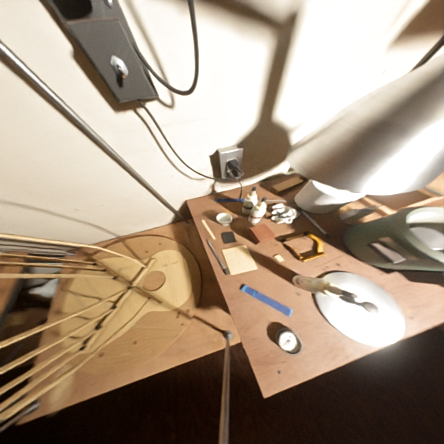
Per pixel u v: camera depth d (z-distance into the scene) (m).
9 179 0.247
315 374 0.218
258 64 0.196
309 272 0.308
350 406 0.692
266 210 0.421
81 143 0.226
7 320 0.802
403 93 0.129
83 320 0.403
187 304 0.411
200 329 0.392
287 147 0.378
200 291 0.429
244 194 0.469
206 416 0.704
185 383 0.776
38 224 0.381
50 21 0.126
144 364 0.357
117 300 0.428
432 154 0.140
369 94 0.153
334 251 0.332
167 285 0.445
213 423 0.690
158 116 0.221
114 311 0.401
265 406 0.710
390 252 0.229
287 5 0.156
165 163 0.311
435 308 0.256
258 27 0.165
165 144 0.269
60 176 0.269
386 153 0.147
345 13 0.174
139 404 0.742
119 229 0.546
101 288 0.453
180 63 0.174
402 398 0.696
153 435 0.681
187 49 0.165
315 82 0.241
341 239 0.349
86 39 0.120
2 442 0.699
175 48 0.161
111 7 0.121
